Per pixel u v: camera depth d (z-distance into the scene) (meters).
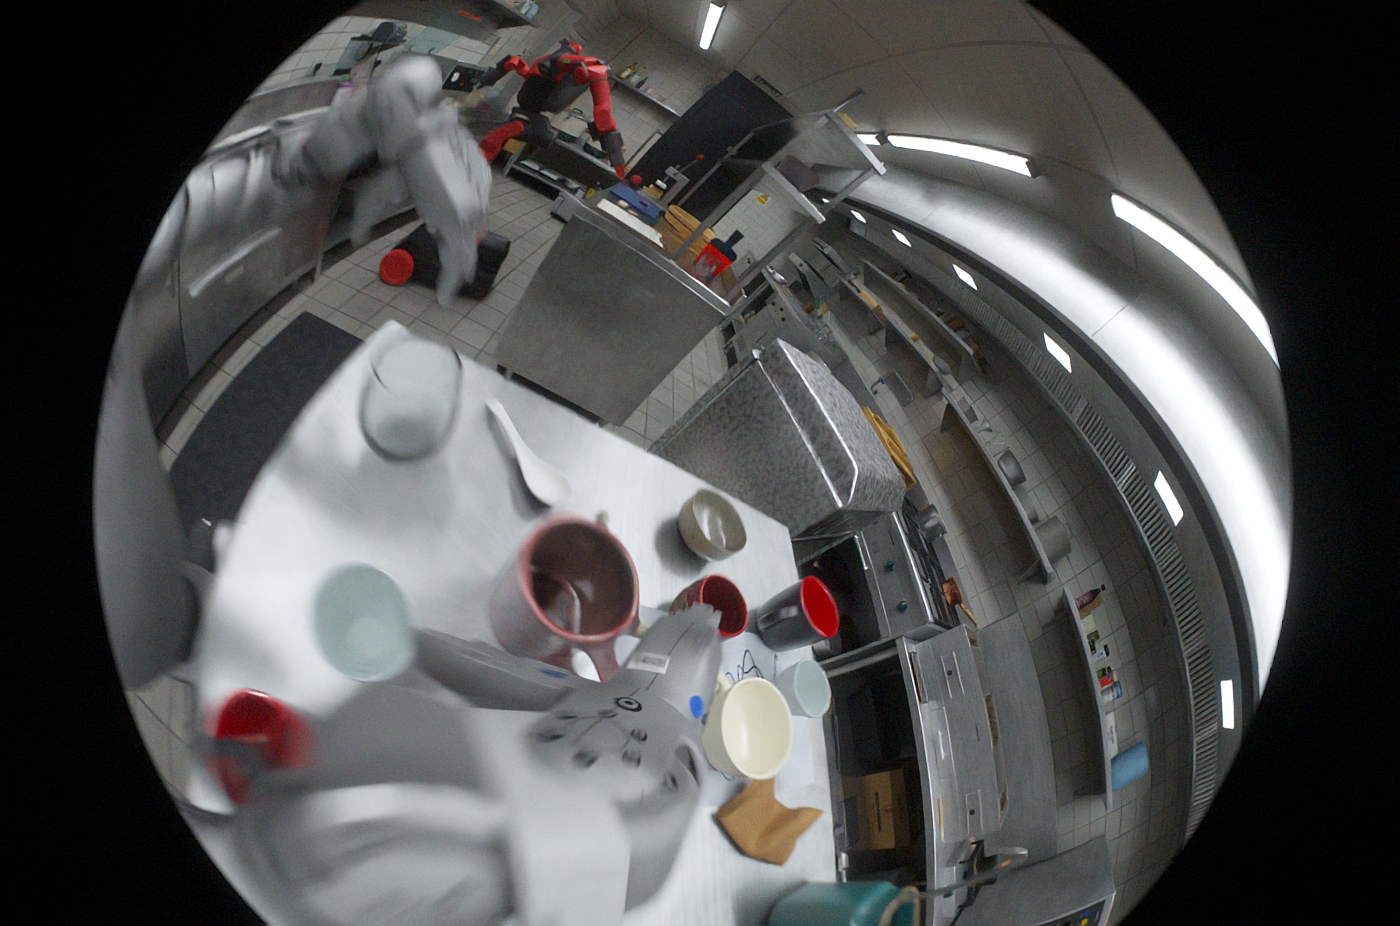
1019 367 1.802
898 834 1.148
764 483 1.181
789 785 0.365
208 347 0.360
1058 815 0.700
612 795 0.061
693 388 2.799
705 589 0.411
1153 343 0.484
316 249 0.768
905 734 1.699
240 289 0.412
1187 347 0.326
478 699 0.123
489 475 0.333
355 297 1.107
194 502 0.363
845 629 2.157
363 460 0.242
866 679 1.973
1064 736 0.941
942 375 2.393
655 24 1.575
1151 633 0.722
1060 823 0.657
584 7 1.023
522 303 1.226
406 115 0.084
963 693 1.139
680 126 1.561
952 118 0.865
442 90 0.741
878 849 1.241
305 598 0.162
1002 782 0.888
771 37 1.123
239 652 0.098
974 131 0.822
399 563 0.234
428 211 0.158
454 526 0.284
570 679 0.140
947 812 0.907
